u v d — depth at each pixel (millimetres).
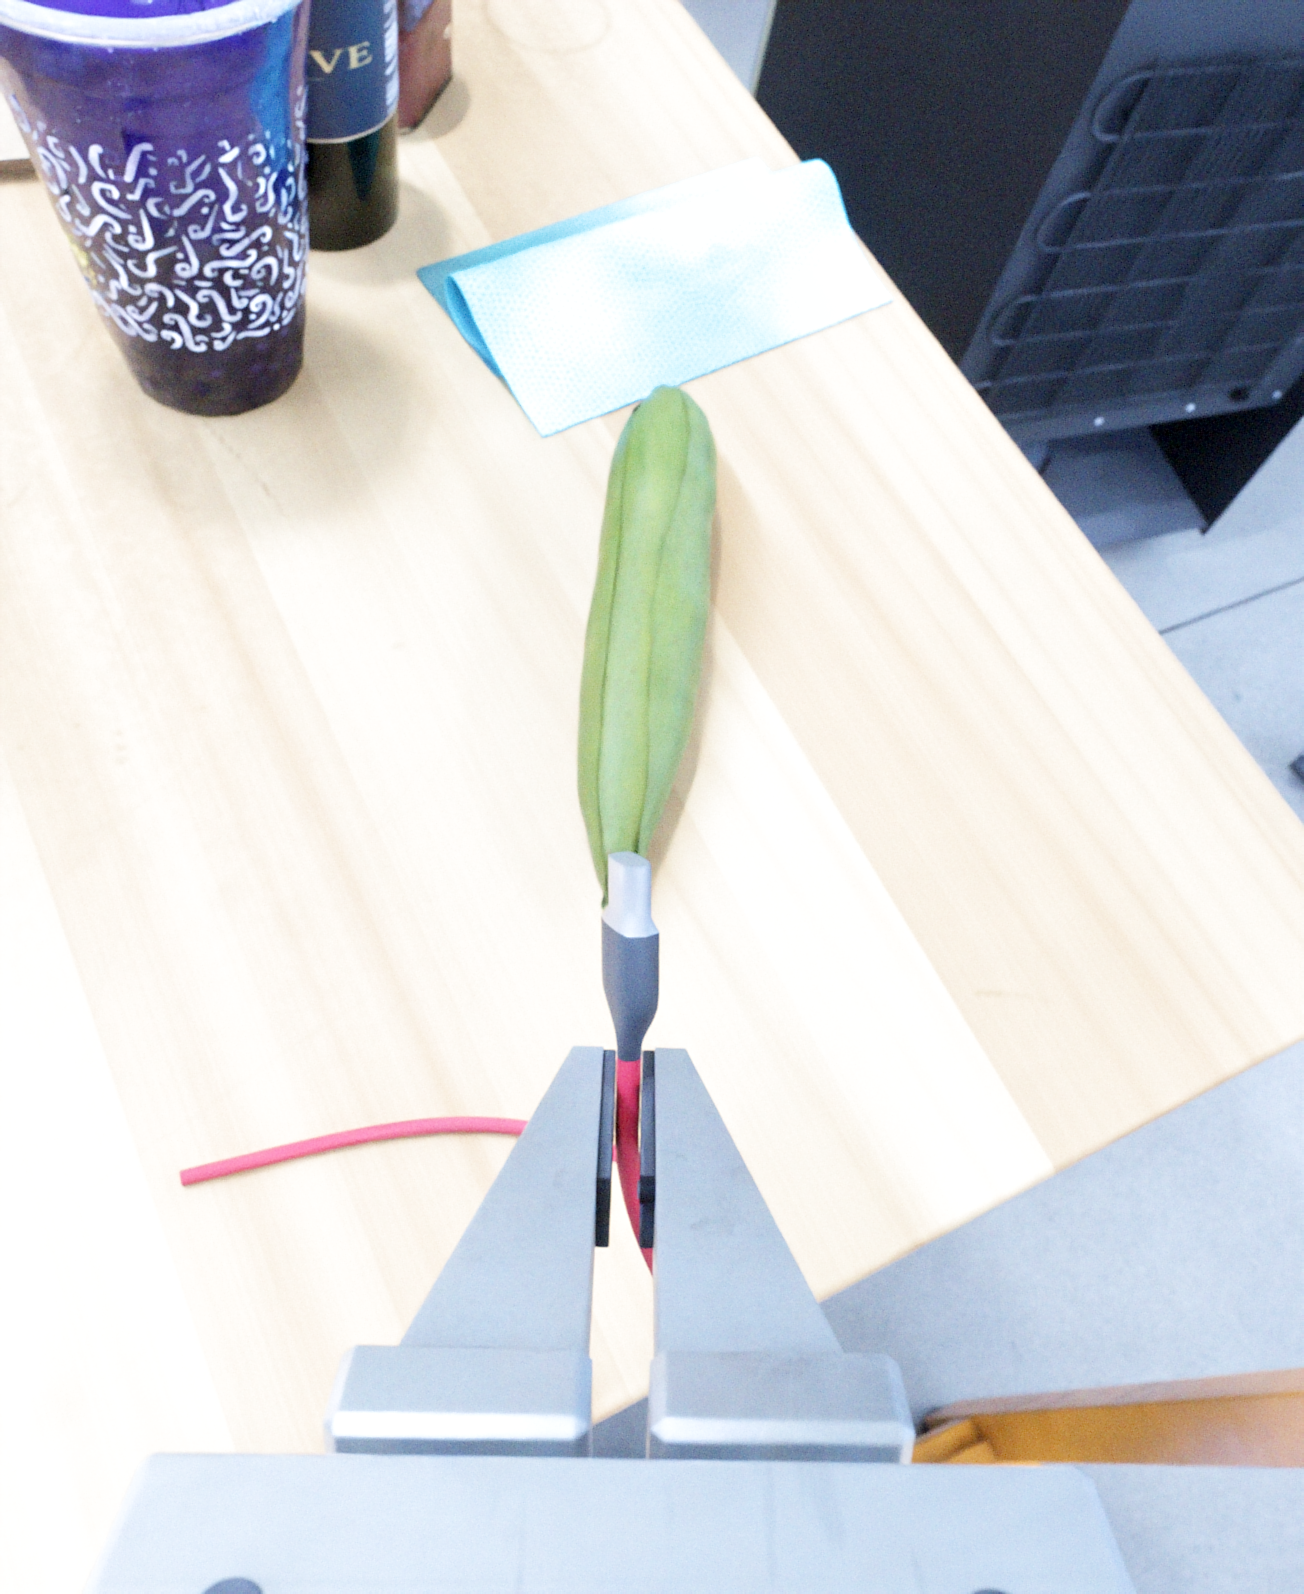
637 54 534
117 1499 276
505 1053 333
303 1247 304
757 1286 151
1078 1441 873
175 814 350
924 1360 1181
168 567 386
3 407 404
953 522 440
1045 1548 113
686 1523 114
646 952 183
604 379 443
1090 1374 1196
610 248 449
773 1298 149
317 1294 300
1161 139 1050
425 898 349
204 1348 291
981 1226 1245
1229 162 1090
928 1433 1049
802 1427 129
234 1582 106
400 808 360
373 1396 130
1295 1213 1297
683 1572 110
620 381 444
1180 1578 1128
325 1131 317
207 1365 290
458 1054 331
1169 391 1370
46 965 326
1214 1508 1159
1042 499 451
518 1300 148
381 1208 311
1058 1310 1219
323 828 354
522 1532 113
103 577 381
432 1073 328
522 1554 111
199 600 382
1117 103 1015
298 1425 287
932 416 462
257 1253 302
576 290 444
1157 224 1135
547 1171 171
